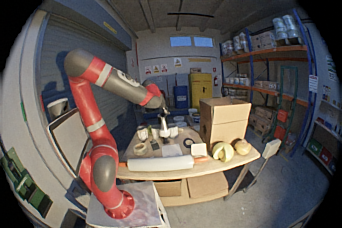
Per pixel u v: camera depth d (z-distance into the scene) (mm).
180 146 814
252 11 1001
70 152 179
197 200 858
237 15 1654
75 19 386
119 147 1829
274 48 1014
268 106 2337
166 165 545
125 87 336
